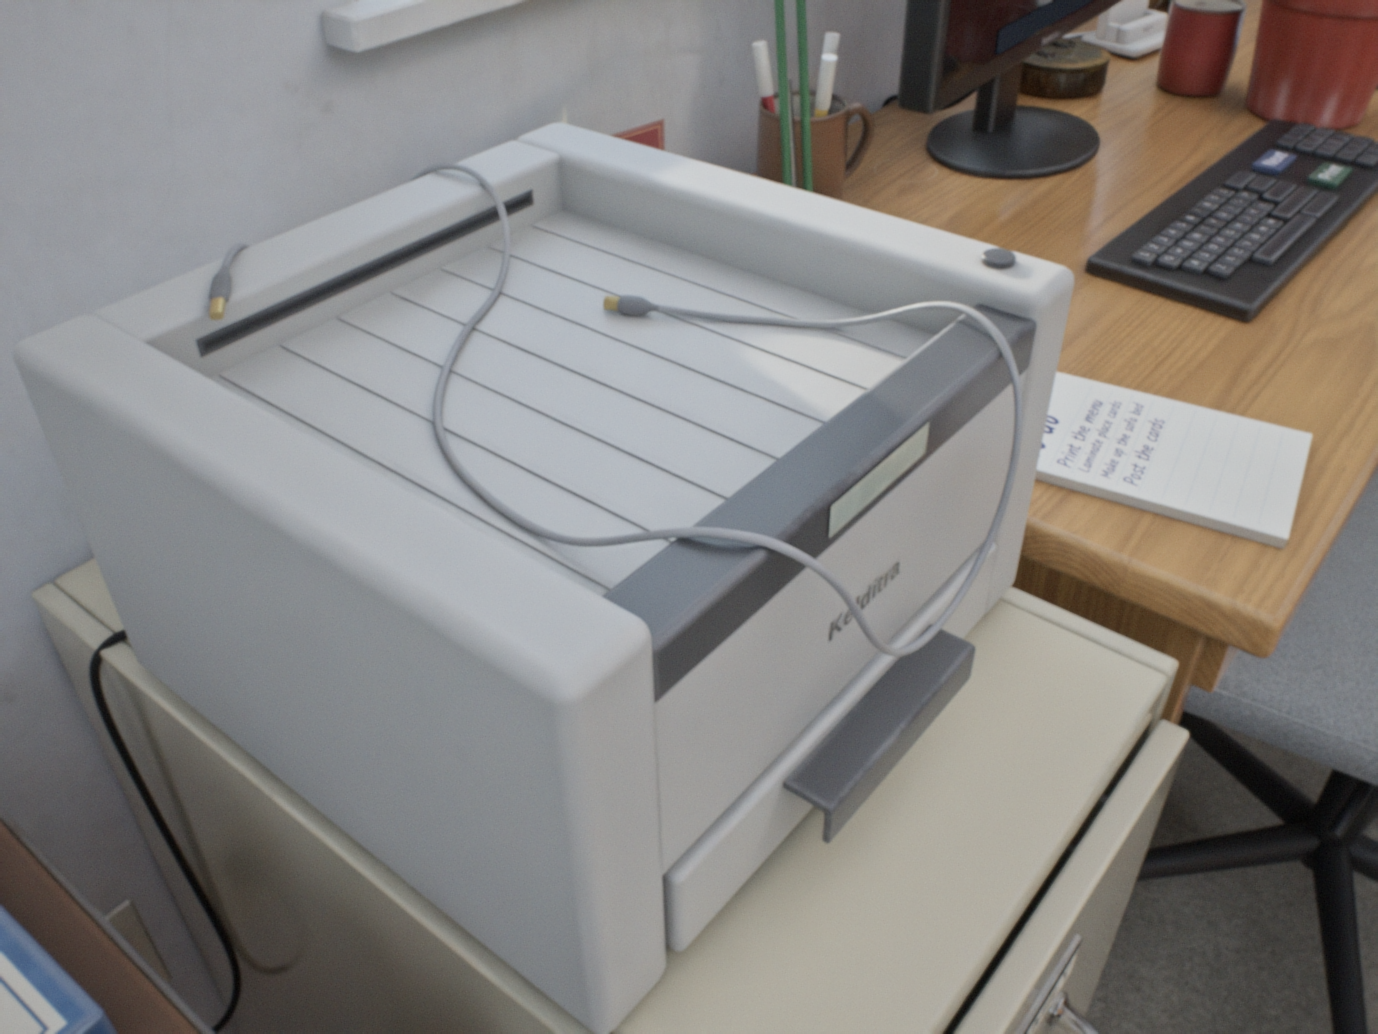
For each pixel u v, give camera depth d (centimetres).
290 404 56.2
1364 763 95.7
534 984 50.0
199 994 101.1
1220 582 67.2
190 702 63.0
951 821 58.1
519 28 88.5
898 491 50.9
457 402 56.1
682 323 61.8
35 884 57.2
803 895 54.9
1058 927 56.7
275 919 73.1
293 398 56.6
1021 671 66.1
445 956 54.4
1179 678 72.8
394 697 44.3
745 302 63.6
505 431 54.0
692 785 45.8
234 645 53.5
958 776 60.3
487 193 68.2
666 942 50.7
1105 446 76.8
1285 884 137.6
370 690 45.5
